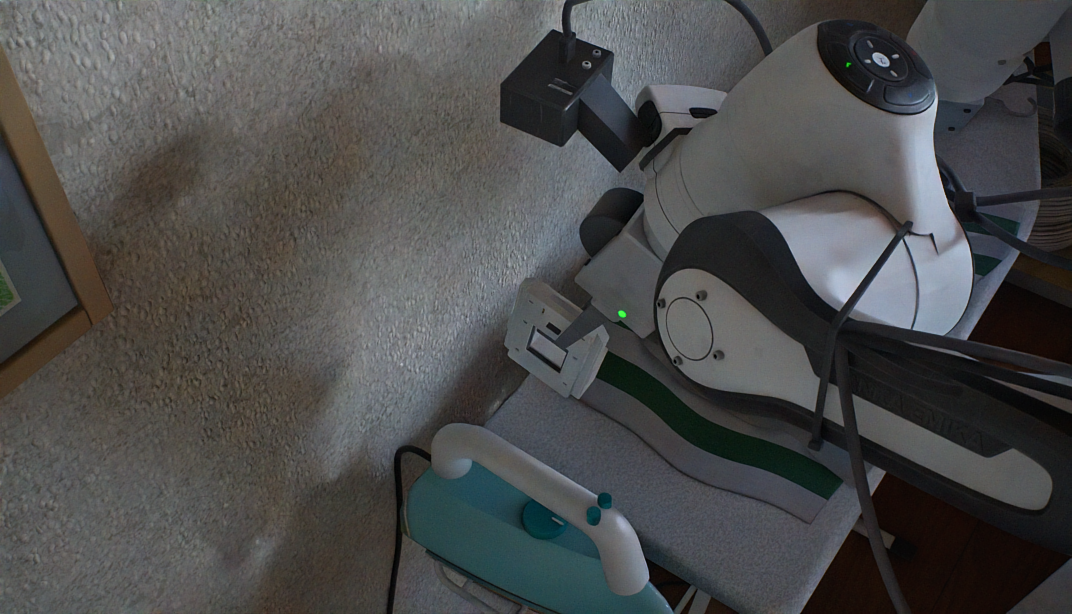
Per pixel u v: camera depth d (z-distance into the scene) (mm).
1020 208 1349
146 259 769
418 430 1195
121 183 723
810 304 540
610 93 730
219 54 746
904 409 507
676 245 599
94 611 878
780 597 1027
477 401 1284
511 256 1206
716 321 564
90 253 699
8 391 691
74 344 747
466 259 1129
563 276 1335
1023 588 1989
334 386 1027
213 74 749
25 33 622
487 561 1034
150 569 915
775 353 549
